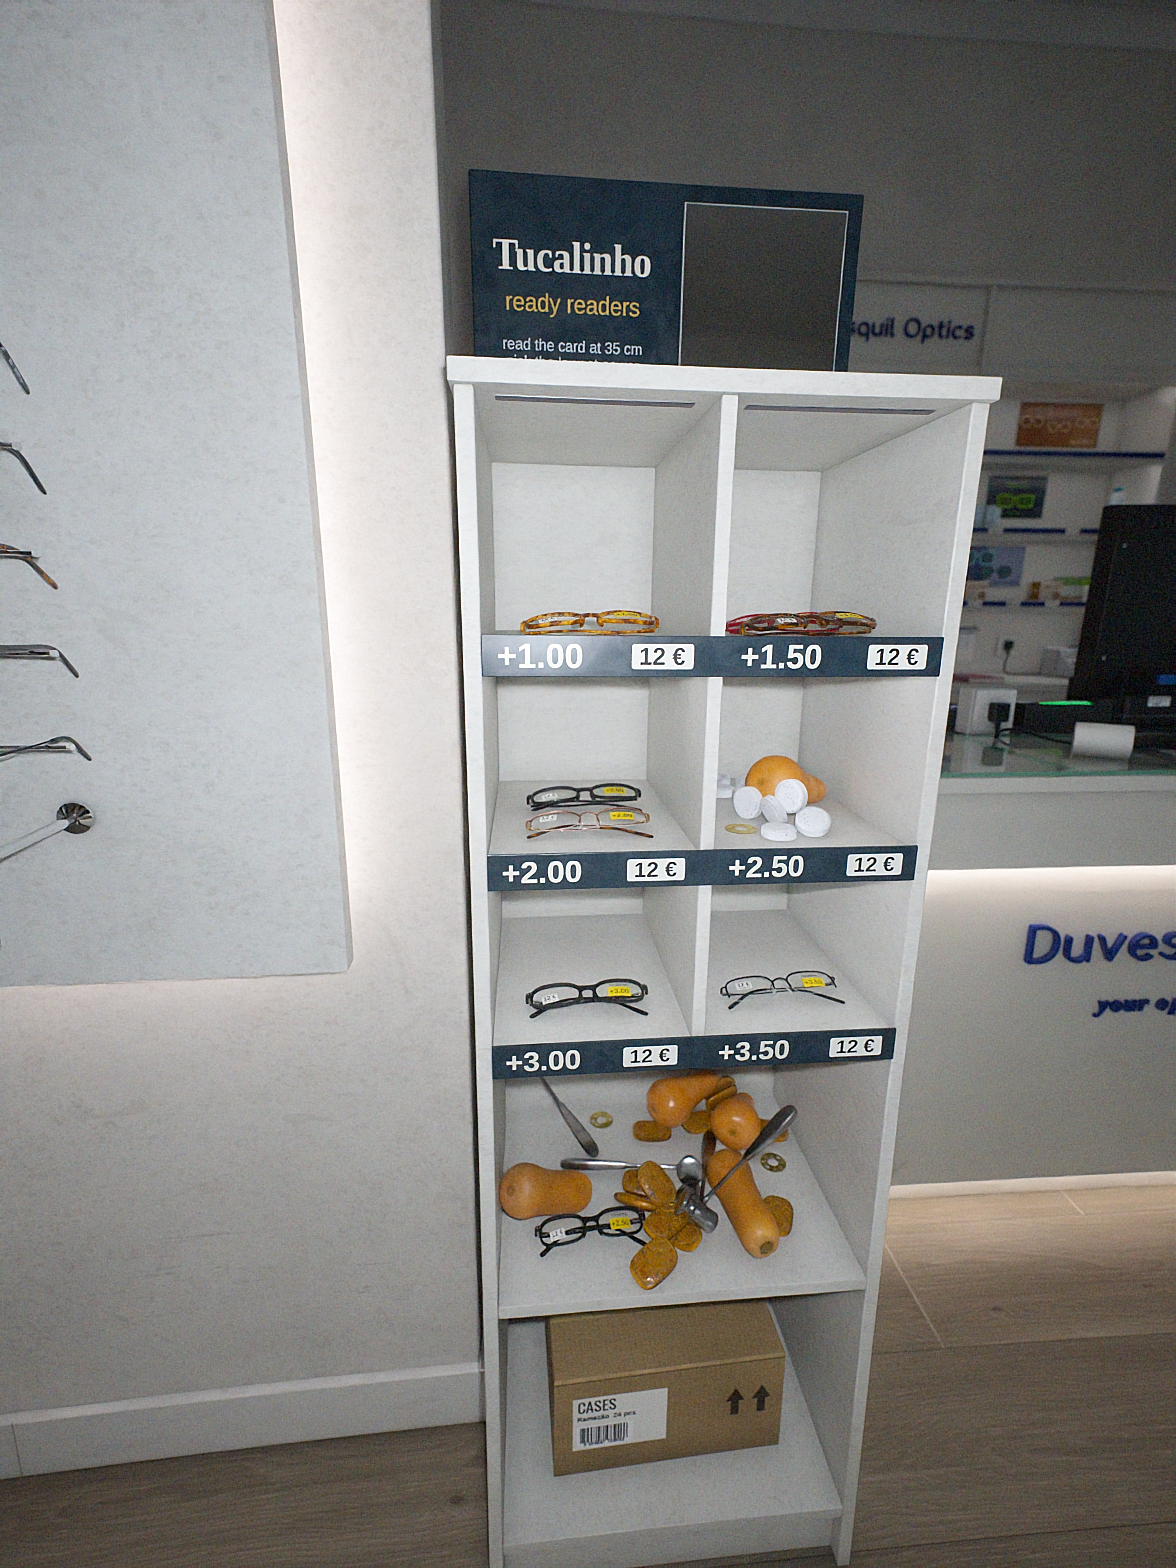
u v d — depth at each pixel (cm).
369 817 86.5
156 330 65.1
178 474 67.9
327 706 74.3
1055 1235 141.4
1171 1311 127.2
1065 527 287.7
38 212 62.4
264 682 73.0
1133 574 125.8
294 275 66.3
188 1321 100.7
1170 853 122.5
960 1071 135.7
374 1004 92.3
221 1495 99.8
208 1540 95.3
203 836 76.1
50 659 70.6
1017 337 271.3
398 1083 95.3
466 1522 96.8
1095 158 281.7
